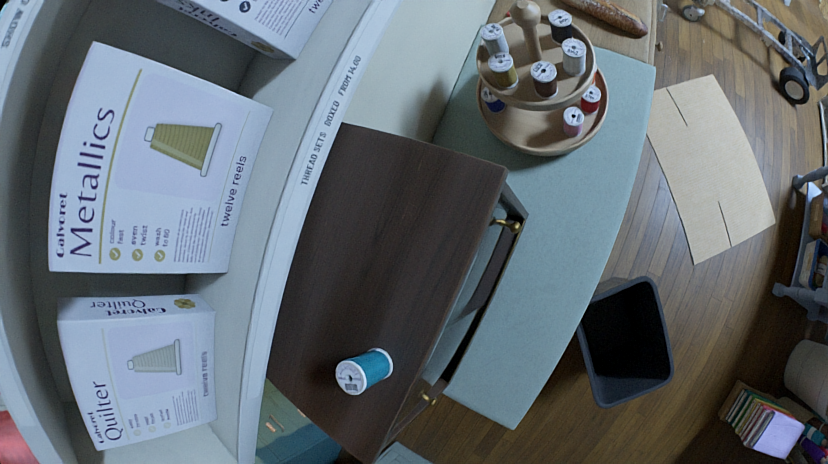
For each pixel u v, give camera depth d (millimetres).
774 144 752
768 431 403
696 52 967
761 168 818
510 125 551
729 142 918
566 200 537
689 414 927
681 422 941
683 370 993
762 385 705
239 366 226
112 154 114
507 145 591
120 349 150
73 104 74
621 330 1169
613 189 497
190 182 178
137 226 147
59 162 77
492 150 604
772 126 747
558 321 529
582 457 1160
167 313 199
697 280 1011
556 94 401
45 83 59
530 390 539
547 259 547
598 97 429
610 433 1118
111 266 132
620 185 491
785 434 327
